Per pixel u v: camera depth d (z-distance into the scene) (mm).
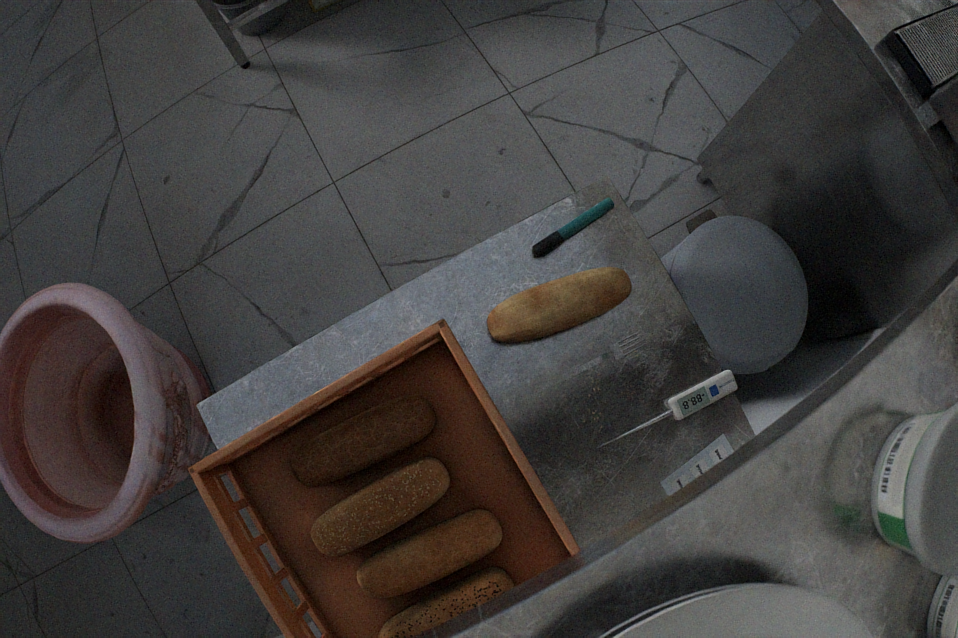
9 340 1065
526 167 1633
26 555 1478
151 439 1034
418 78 1678
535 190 1623
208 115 1676
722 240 1036
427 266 1596
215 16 1392
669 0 1721
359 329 767
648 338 761
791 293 1019
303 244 1610
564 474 738
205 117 1675
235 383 759
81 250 1622
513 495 727
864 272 1052
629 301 768
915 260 875
